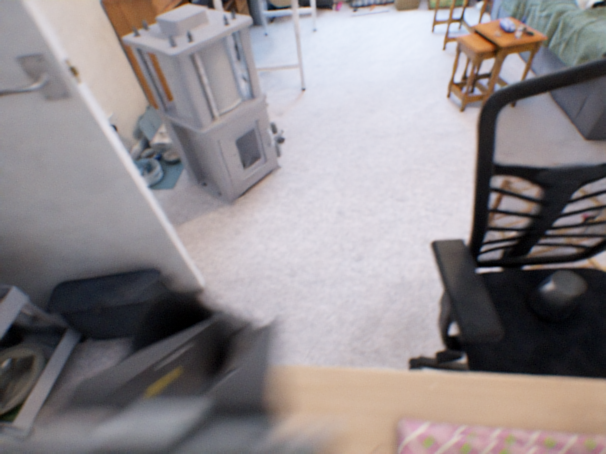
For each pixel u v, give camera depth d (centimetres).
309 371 56.5
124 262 137.7
